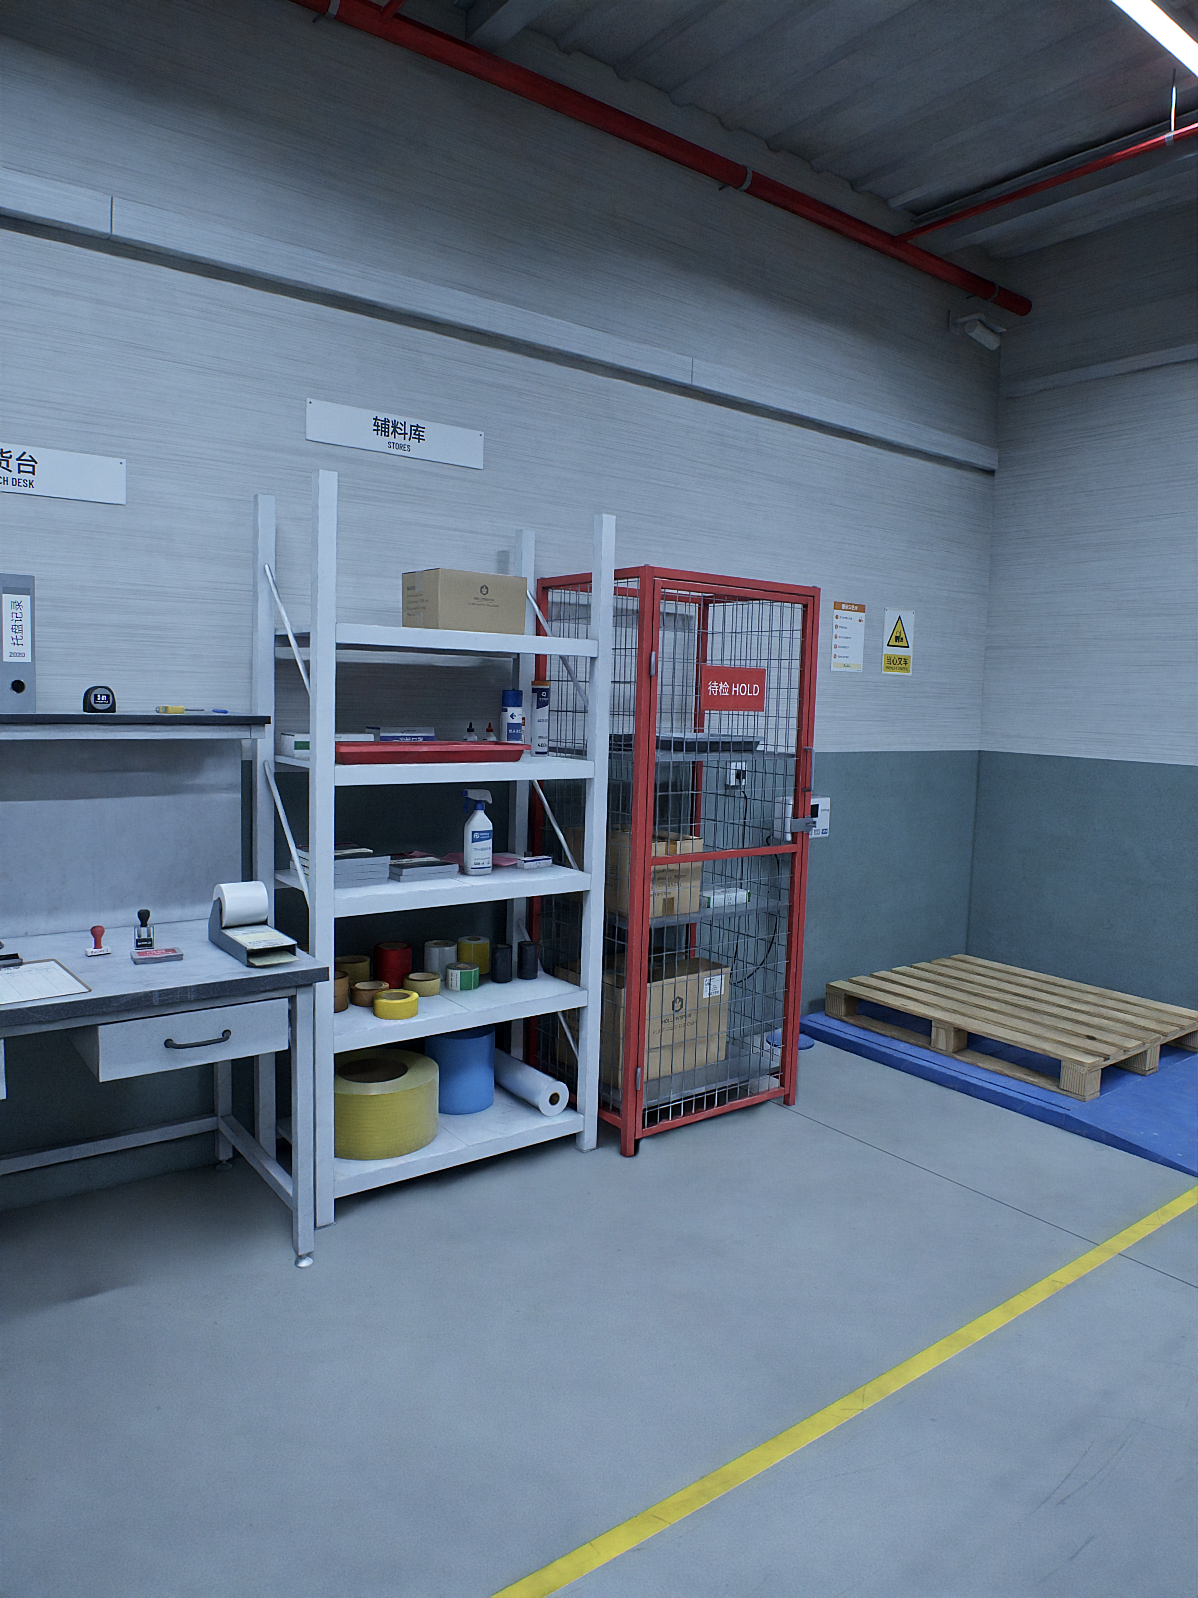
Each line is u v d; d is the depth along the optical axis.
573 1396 2.102
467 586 2.989
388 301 3.109
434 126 3.193
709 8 3.198
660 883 3.328
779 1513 1.801
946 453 4.795
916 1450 1.965
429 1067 3.085
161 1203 2.828
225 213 2.849
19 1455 1.862
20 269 2.565
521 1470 1.889
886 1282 2.555
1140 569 4.568
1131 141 3.818
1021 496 5.012
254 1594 1.593
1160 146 3.413
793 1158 3.250
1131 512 4.589
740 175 3.758
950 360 4.834
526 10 2.977
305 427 3.046
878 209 4.445
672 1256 2.655
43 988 2.202
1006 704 5.118
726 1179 3.095
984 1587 1.646
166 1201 2.840
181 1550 1.671
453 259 3.277
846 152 4.038
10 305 2.560
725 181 3.762
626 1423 2.026
